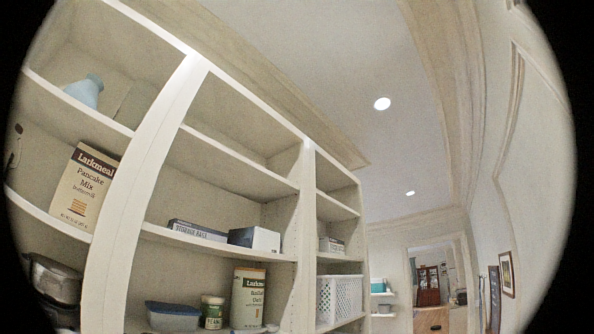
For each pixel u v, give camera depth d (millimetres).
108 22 415
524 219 605
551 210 331
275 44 925
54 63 367
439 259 8187
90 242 258
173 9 716
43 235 280
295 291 642
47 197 324
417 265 8856
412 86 1069
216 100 766
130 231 315
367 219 3545
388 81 1065
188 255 640
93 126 347
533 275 433
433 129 1374
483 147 1129
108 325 204
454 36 684
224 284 698
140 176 365
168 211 641
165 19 740
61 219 280
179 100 495
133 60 571
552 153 302
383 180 2157
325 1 721
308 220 761
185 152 607
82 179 352
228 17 794
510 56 363
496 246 1197
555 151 280
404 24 756
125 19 427
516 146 594
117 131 366
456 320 2773
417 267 8807
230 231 751
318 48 933
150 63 594
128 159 353
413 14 684
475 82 796
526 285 495
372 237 3847
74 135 374
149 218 580
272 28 849
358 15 760
